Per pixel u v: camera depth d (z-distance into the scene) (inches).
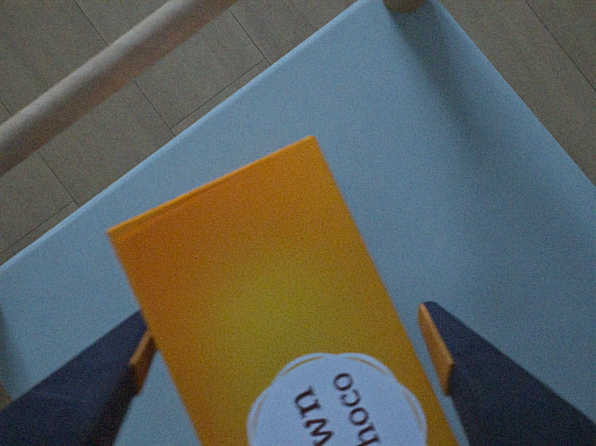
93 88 7.55
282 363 4.79
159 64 30.15
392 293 11.84
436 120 11.93
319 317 4.80
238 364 4.80
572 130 29.54
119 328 5.07
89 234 12.02
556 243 11.79
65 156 30.11
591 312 11.73
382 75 11.98
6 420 3.80
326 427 4.77
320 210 4.83
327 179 4.84
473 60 11.95
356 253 4.81
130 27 30.24
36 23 30.37
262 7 30.11
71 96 7.52
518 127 11.88
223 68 30.06
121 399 4.29
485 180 11.86
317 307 4.80
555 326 11.74
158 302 4.83
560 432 3.73
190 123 30.01
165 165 12.03
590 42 29.66
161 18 7.50
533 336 11.74
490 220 11.84
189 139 12.03
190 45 30.14
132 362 4.55
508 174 11.86
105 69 7.51
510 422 3.82
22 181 30.13
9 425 3.75
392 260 11.86
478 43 29.79
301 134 11.98
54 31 30.33
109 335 4.94
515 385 4.25
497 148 11.88
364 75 11.99
